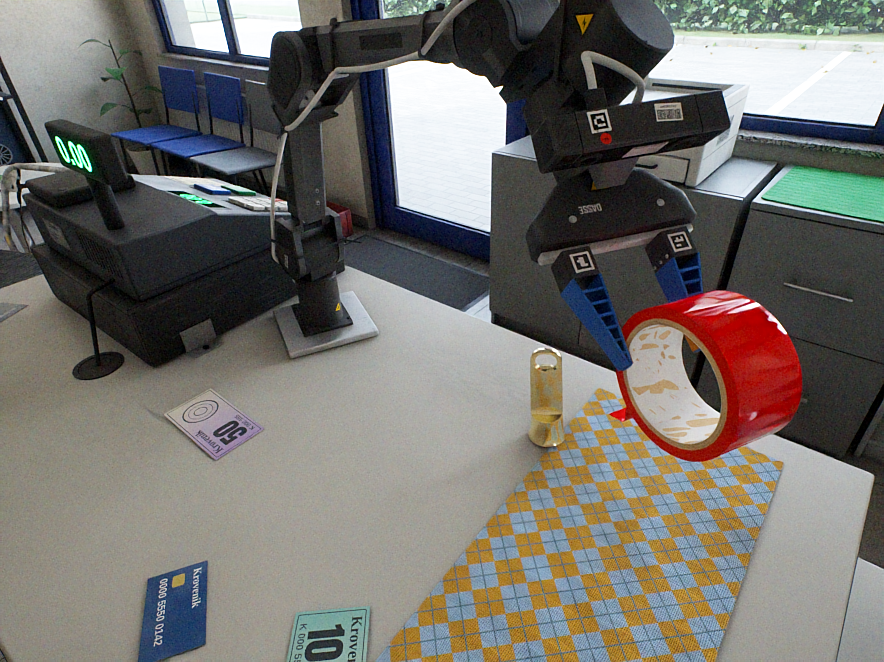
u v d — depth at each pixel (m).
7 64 3.691
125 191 0.905
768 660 0.464
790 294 1.658
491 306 2.474
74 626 0.505
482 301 2.726
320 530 0.579
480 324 0.895
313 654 0.474
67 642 0.494
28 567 0.556
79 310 0.938
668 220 0.399
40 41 3.781
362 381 0.781
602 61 0.360
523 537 0.562
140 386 0.787
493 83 0.433
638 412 0.378
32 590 0.536
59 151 0.744
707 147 1.651
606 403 0.725
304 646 0.481
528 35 0.420
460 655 0.470
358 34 0.528
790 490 0.606
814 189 1.653
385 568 0.541
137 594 0.528
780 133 1.919
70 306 0.965
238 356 0.840
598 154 0.344
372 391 0.763
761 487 0.607
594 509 0.588
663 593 0.510
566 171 0.409
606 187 0.395
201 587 0.529
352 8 2.846
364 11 2.806
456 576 0.529
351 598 0.517
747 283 1.721
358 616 0.500
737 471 0.626
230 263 0.872
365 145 3.235
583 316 0.385
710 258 1.757
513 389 0.758
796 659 0.465
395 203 3.342
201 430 0.707
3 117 3.760
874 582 0.697
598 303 0.372
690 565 0.532
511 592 0.514
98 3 3.959
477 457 0.657
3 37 3.634
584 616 0.494
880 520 1.637
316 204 0.760
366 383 0.778
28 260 1.783
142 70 4.306
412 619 0.496
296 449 0.676
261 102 3.297
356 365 0.813
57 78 3.916
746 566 0.530
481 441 0.678
